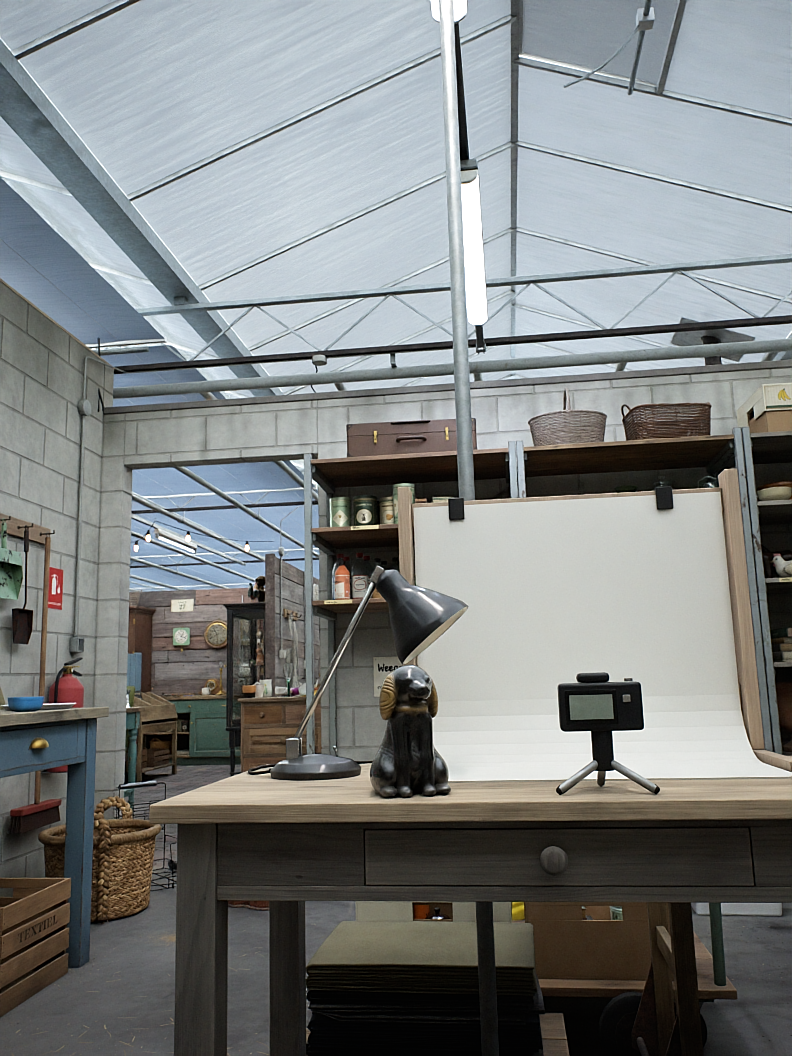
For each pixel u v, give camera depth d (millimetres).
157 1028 2383
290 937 1659
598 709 1225
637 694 1223
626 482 4433
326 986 1805
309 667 3934
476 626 1756
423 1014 1780
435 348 4864
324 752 4402
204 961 1205
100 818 3480
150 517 10302
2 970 2515
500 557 1774
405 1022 1765
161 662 11230
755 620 3717
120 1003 2580
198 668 11151
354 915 3486
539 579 1756
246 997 2601
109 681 4612
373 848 1206
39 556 4140
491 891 1177
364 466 4181
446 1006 1774
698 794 1175
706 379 4468
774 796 1137
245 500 9497
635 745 1638
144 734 9509
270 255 5196
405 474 4365
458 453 1882
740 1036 2226
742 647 1657
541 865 1148
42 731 2772
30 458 4103
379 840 1206
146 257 4625
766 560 4110
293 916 1664
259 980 2748
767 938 3037
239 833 1234
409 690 1250
